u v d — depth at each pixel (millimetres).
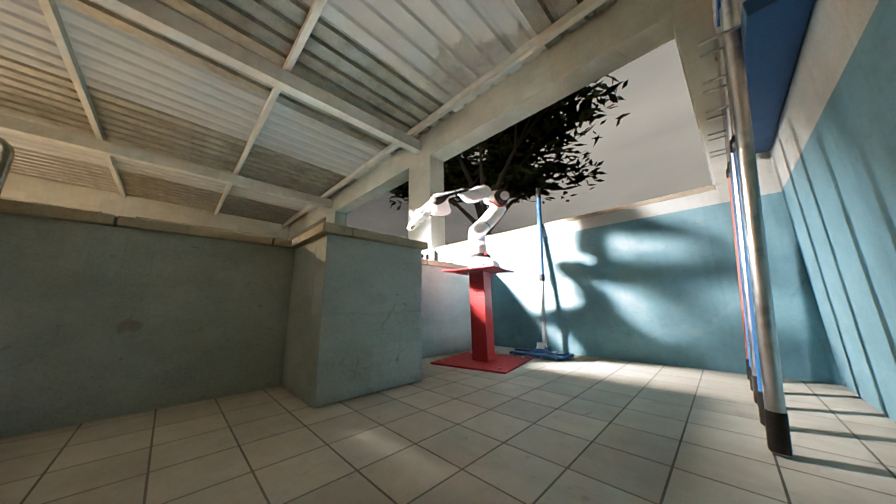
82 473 556
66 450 648
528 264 2108
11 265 765
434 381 1197
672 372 1300
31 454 632
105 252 887
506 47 2250
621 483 505
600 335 1694
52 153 3811
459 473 541
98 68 2439
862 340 817
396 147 3499
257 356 1121
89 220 860
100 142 3252
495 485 504
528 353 1709
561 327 1867
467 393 1029
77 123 3165
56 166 4136
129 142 3526
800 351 1156
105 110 2956
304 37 2082
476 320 1626
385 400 964
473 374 1309
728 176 1275
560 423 761
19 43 2216
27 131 2903
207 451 635
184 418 828
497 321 2234
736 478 515
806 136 859
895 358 668
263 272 1187
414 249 1313
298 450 635
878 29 475
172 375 945
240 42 2200
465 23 2051
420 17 2036
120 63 2389
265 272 1192
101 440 695
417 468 559
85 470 566
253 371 1104
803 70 775
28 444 679
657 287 1527
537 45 2143
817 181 859
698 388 1055
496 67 2400
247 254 1157
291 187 4832
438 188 3210
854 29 534
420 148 3332
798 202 1071
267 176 4434
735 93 709
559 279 1922
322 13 1983
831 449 611
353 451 628
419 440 675
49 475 551
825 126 730
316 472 550
